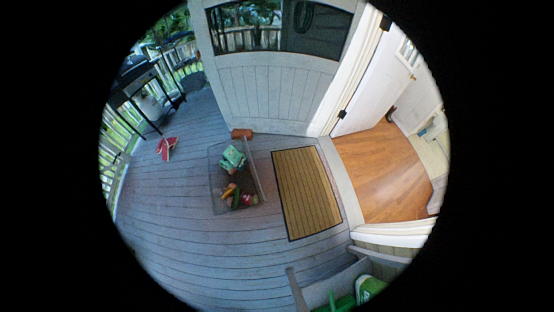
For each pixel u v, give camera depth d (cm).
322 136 102.2
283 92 64.1
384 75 43.1
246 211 65.0
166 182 69.5
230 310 22.7
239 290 34.1
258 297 32.0
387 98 66.1
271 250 51.8
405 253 15.0
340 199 69.8
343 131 96.8
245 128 96.4
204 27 27.1
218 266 42.3
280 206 67.9
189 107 130.4
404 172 80.3
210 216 60.7
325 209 65.6
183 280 29.5
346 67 42.5
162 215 56.5
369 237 37.8
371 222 57.3
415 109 88.9
